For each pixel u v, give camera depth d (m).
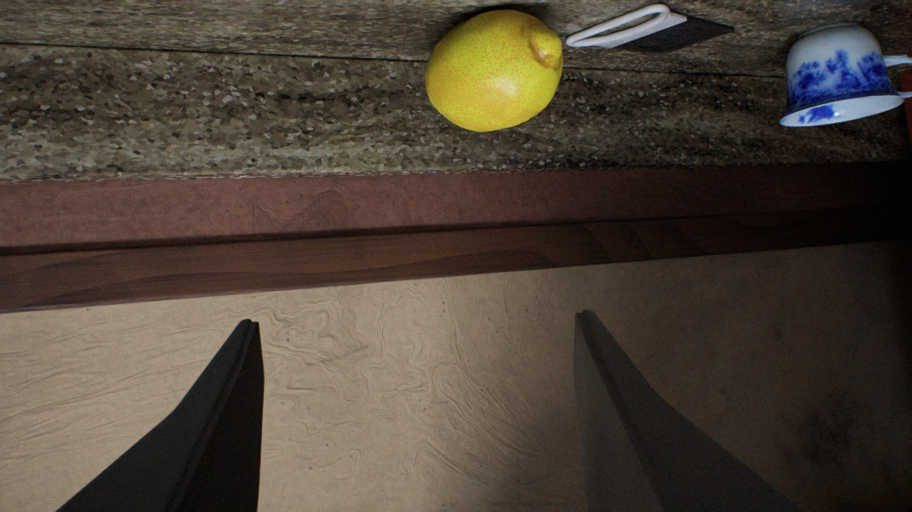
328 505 0.639
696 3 0.635
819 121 0.778
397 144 0.671
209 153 0.605
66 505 0.114
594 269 0.774
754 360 0.846
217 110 0.611
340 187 0.673
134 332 0.594
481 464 0.700
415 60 0.689
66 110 0.567
